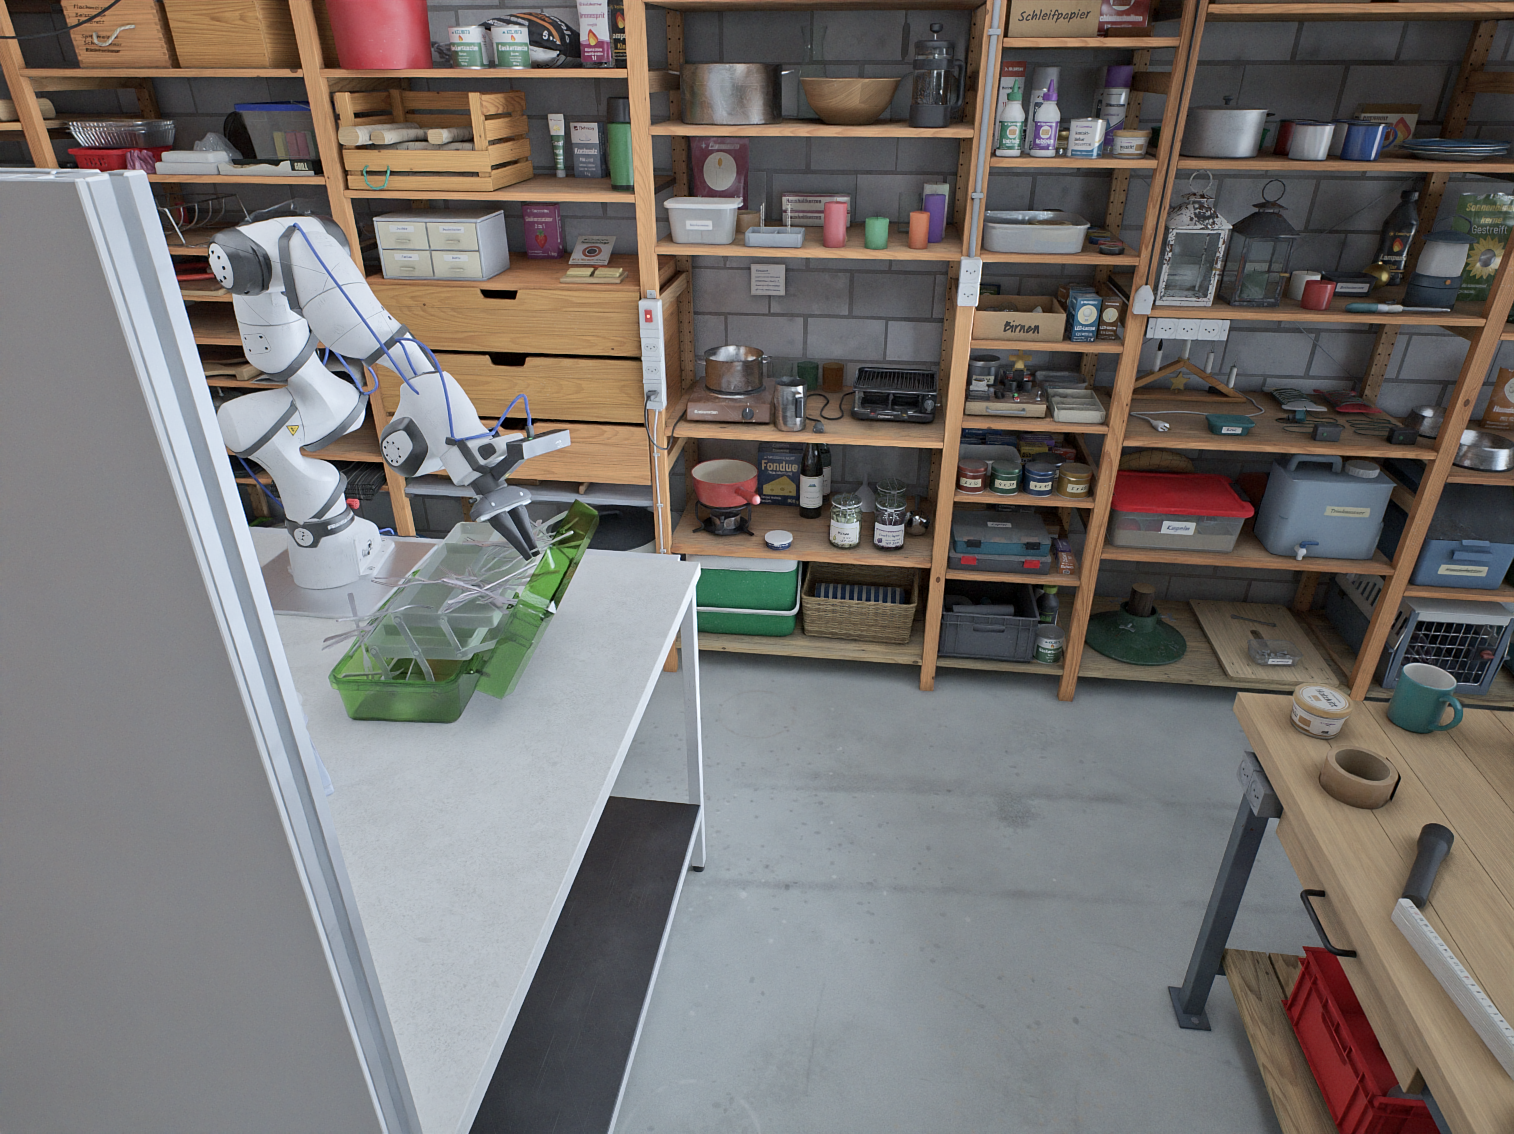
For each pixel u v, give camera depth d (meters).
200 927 0.681
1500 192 2.635
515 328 2.638
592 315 2.592
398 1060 0.796
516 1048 1.695
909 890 2.313
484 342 2.669
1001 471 2.688
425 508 3.572
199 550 0.523
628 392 2.685
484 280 2.627
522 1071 1.657
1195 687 3.066
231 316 3.025
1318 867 1.382
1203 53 2.570
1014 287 2.921
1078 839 2.465
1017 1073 1.893
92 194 0.439
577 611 1.805
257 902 0.658
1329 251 2.760
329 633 1.736
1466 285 2.622
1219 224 2.348
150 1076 0.788
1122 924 2.221
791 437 2.697
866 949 2.159
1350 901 1.289
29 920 0.707
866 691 3.047
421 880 1.210
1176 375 2.985
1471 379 2.389
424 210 2.707
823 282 2.987
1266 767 1.577
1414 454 2.496
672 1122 1.806
